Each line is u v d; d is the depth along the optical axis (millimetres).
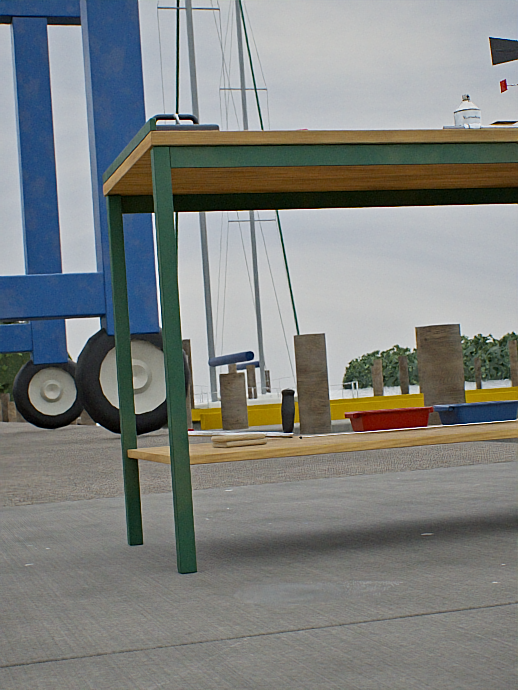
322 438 2757
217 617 1864
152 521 3410
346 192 3084
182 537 2354
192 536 2359
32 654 1680
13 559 2760
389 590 2003
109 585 2267
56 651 1689
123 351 2888
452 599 1882
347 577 2169
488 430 2588
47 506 4173
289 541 2745
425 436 2511
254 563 2429
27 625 1907
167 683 1454
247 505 3702
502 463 4756
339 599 1950
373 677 1414
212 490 4385
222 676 1471
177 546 2366
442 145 2551
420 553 2411
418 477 4340
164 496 4261
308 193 3056
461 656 1491
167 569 2427
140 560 2592
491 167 2887
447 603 1851
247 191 2992
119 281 2895
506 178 3062
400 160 2524
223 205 2995
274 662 1527
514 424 2813
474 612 1765
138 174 2671
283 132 2450
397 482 4183
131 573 2405
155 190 2382
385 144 2517
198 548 2730
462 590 1956
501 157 2587
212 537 2925
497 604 1821
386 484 4130
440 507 3261
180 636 1735
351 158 2495
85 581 2339
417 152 2535
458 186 3137
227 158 2424
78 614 1975
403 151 2527
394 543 2589
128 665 1568
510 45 3058
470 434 2537
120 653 1646
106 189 2887
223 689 1405
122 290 2896
